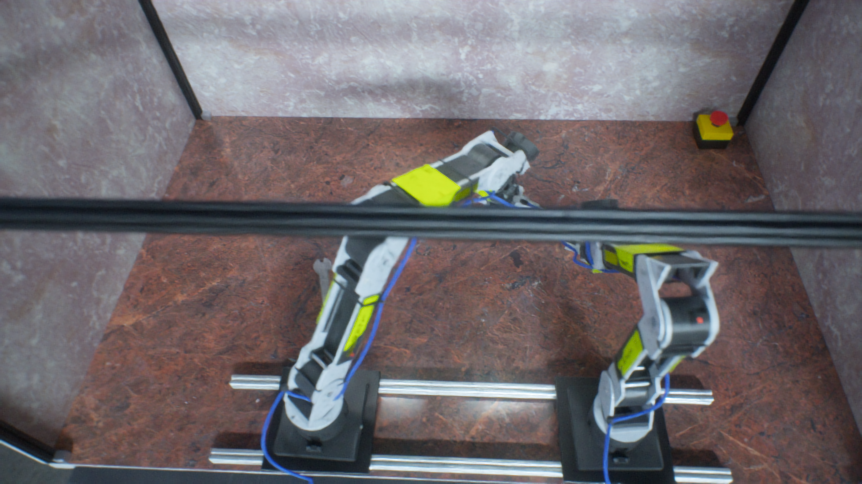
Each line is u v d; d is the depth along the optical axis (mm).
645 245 819
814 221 421
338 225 430
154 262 1287
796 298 1192
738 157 1430
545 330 1163
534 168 1426
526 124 1519
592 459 973
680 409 1061
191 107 1525
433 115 1536
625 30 1308
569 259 1263
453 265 1262
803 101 1226
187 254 1297
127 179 1257
